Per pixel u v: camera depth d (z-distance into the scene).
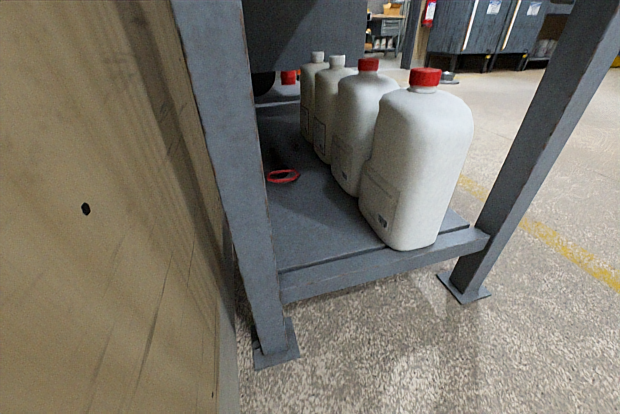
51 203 0.102
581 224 0.778
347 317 0.541
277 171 0.665
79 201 0.119
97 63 0.156
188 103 0.430
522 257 0.670
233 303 0.553
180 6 0.169
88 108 0.139
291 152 0.827
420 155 0.341
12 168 0.087
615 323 0.508
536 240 0.724
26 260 0.086
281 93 1.648
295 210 0.558
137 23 0.239
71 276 0.106
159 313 0.184
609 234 0.736
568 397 0.405
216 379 0.301
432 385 0.429
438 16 3.605
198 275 0.310
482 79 3.250
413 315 0.541
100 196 0.137
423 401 0.410
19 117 0.093
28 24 0.104
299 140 0.917
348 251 0.451
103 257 0.130
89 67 0.146
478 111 1.919
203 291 0.319
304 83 0.804
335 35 0.847
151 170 0.217
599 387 0.415
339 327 0.523
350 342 0.496
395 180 0.392
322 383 0.437
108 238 0.138
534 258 0.666
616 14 0.270
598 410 0.389
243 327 0.526
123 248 0.151
